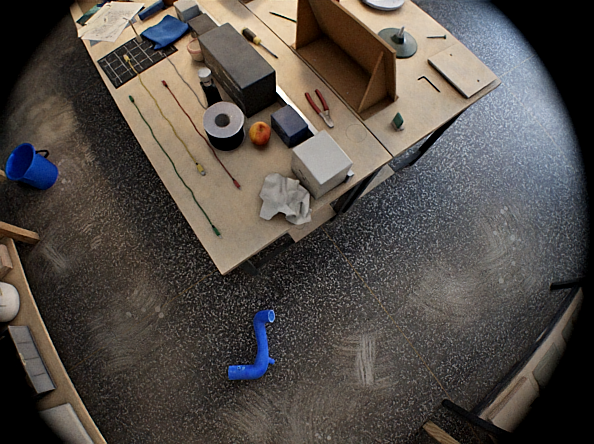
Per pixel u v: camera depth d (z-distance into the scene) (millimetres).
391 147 923
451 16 2190
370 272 1609
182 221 1685
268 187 878
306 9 870
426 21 1093
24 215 1694
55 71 2024
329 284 1591
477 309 1551
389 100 964
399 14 1100
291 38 1049
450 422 1389
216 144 880
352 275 1604
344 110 960
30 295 1366
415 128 944
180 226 1676
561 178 1781
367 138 931
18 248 1634
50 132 1861
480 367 1465
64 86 1973
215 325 1532
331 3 724
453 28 2144
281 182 886
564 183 1771
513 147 1836
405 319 1541
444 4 2237
